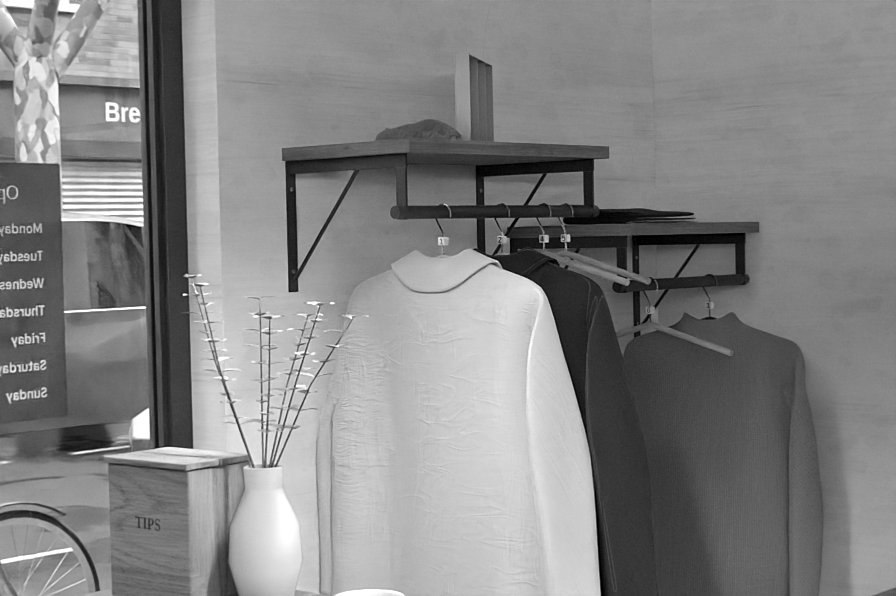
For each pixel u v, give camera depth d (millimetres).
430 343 3247
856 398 3934
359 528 3370
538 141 3945
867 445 3920
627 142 4197
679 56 4220
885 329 3879
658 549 3993
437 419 3244
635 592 3171
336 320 3475
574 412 3101
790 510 3727
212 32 3242
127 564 2454
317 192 3434
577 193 4053
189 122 3297
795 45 4003
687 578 3955
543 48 3957
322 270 3445
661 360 3981
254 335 3313
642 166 4244
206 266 3280
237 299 3281
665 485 3983
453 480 3221
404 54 3617
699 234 4091
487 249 3816
